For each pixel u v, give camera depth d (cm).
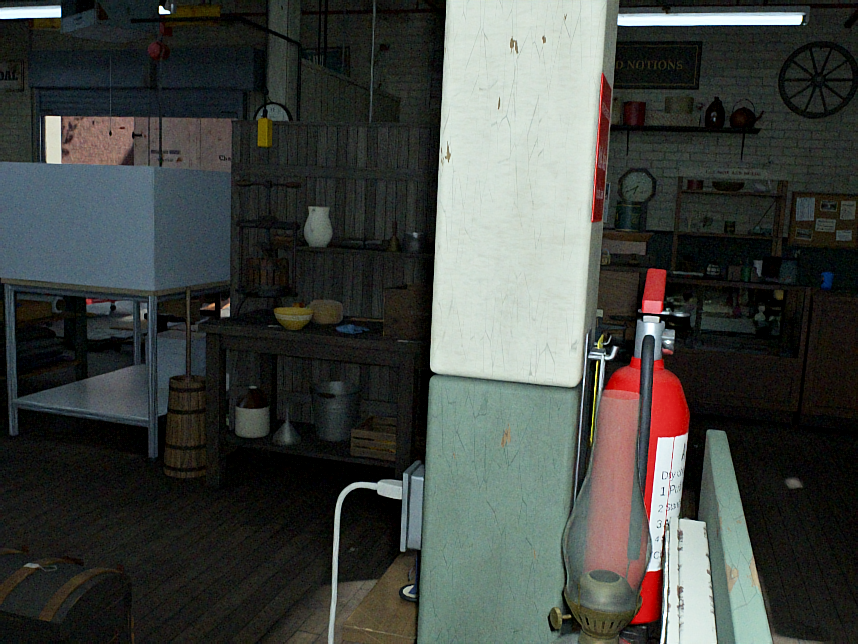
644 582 97.4
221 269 485.2
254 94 875.0
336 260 445.1
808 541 371.9
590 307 100.9
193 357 501.8
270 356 449.8
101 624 238.0
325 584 311.2
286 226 406.6
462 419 99.8
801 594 319.2
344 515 379.5
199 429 419.9
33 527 349.4
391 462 387.9
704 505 81.3
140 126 1052.4
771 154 744.5
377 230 436.5
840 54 718.3
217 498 393.0
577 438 99.1
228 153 1023.2
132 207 422.3
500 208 95.2
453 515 101.8
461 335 98.5
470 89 94.3
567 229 93.4
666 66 757.8
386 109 796.7
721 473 74.0
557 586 99.4
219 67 859.8
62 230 436.9
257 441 410.8
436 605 104.0
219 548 338.1
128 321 892.7
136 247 424.6
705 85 752.3
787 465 484.2
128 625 251.0
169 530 353.5
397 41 825.2
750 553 56.8
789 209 746.4
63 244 437.9
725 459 78.2
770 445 524.8
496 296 96.7
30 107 954.0
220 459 405.4
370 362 376.4
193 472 419.8
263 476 426.4
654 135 770.3
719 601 56.6
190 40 887.1
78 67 906.3
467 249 96.9
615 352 99.4
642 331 97.2
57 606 224.1
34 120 955.0
